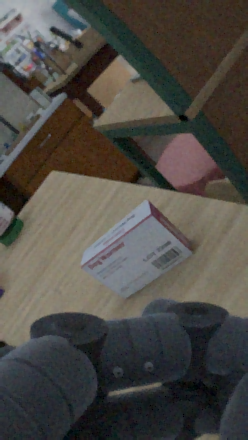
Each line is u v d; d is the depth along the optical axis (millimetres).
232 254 267
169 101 529
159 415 98
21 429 52
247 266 249
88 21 447
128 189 461
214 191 947
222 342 95
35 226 636
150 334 94
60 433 63
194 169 1360
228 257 269
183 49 510
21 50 6970
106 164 2160
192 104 535
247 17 573
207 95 547
